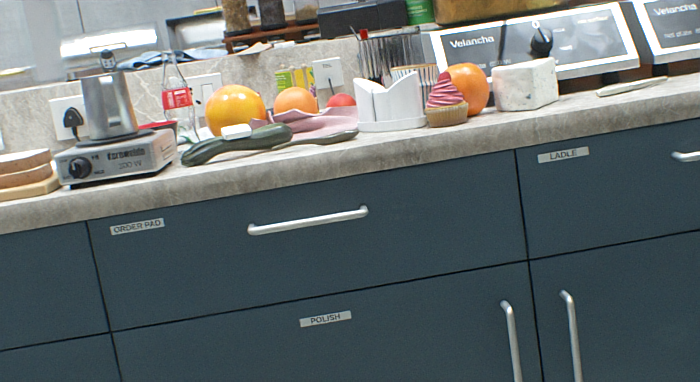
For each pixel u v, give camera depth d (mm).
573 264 1332
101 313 1296
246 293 1305
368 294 1318
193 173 1259
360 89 1395
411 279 1330
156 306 1300
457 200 1302
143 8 6169
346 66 1914
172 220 1279
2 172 1293
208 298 1303
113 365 1311
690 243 1339
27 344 1297
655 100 1283
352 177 1285
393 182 1290
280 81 1765
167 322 1311
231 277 1299
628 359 1366
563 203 1314
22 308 1287
